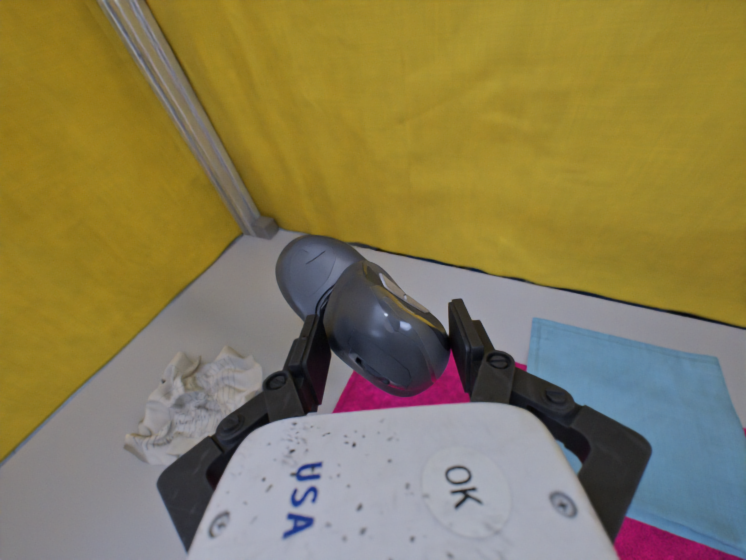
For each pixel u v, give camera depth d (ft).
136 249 1.621
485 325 1.431
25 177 1.194
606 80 0.870
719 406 1.054
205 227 1.952
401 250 1.817
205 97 1.587
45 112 1.207
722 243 1.056
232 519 0.237
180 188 1.751
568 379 1.186
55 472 1.267
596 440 0.301
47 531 1.125
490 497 0.222
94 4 1.263
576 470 0.992
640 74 0.828
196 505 0.299
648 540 0.872
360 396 1.278
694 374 1.144
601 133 0.962
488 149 1.167
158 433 1.237
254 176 1.895
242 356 1.516
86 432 1.367
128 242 1.579
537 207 1.253
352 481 0.245
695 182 0.961
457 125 1.142
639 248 1.197
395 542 0.204
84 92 1.287
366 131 1.320
